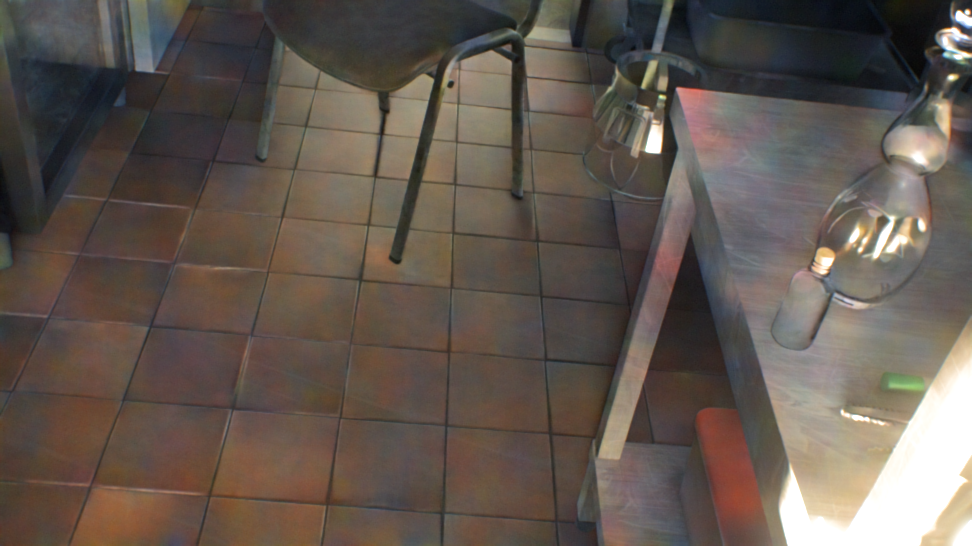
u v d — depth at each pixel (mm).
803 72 2801
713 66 2792
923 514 697
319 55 2115
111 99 2384
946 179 1194
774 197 1119
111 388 1901
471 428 1937
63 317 2031
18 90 1830
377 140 2674
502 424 1949
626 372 1526
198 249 2243
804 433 843
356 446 1865
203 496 1743
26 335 1979
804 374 899
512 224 2456
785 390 880
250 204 2393
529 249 2389
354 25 2164
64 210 2291
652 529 1551
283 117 2706
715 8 3023
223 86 2793
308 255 2272
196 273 2181
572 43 3228
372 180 2529
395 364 2040
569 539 1761
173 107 2678
